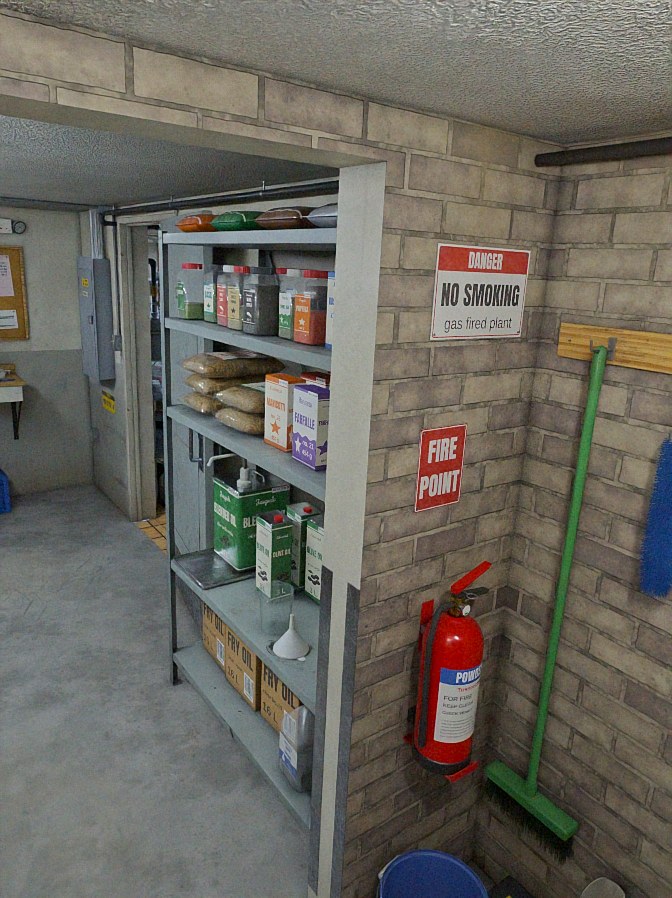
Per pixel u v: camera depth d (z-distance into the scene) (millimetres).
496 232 1430
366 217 1282
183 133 1044
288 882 1948
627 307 1414
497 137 1363
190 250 2803
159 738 2507
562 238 1523
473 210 1374
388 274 1282
